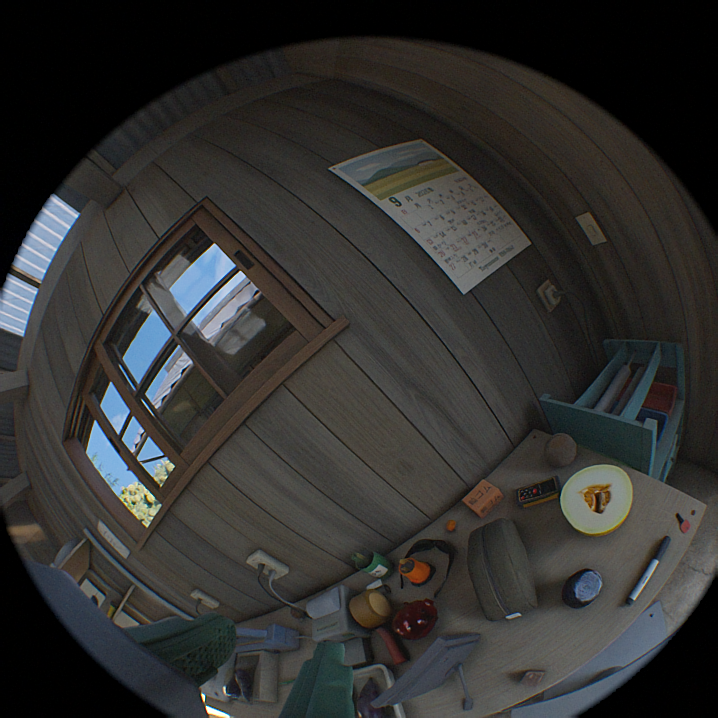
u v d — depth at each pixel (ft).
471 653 0.739
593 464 1.248
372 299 1.632
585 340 2.058
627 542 0.626
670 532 0.373
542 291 1.779
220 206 1.231
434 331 1.757
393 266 1.600
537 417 2.086
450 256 1.622
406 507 2.029
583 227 1.339
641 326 1.498
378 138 1.250
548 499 1.355
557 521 1.180
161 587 1.834
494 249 1.658
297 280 1.517
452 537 1.762
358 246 1.528
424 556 1.774
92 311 1.111
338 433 1.789
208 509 1.742
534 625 0.674
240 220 1.313
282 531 1.888
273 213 1.353
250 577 1.966
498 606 0.810
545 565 0.988
